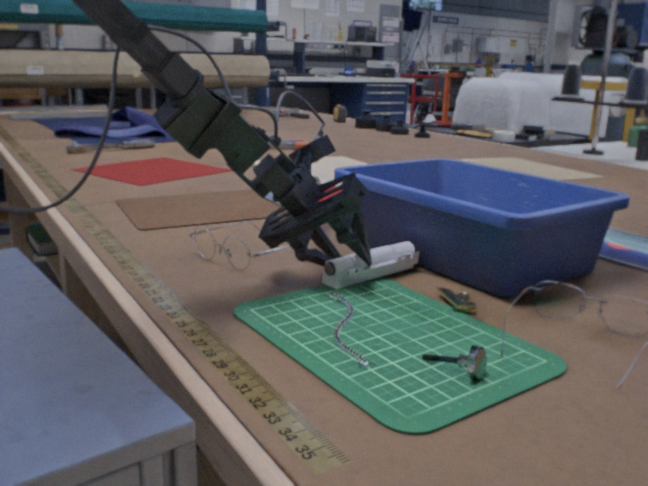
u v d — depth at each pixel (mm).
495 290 748
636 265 873
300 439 456
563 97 2045
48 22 2935
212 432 486
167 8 3197
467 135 3958
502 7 20560
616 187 1470
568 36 6478
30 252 2846
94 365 486
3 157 1696
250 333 630
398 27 6767
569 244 781
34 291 631
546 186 918
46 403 430
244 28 3455
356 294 736
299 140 1959
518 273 733
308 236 772
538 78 4607
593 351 612
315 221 730
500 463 435
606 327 670
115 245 901
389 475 419
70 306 597
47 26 4480
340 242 730
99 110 2897
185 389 531
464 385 535
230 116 642
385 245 898
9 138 1971
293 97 6314
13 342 519
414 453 444
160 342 605
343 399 513
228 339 615
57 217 1049
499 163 1754
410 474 421
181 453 416
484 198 1010
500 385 536
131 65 3142
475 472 425
